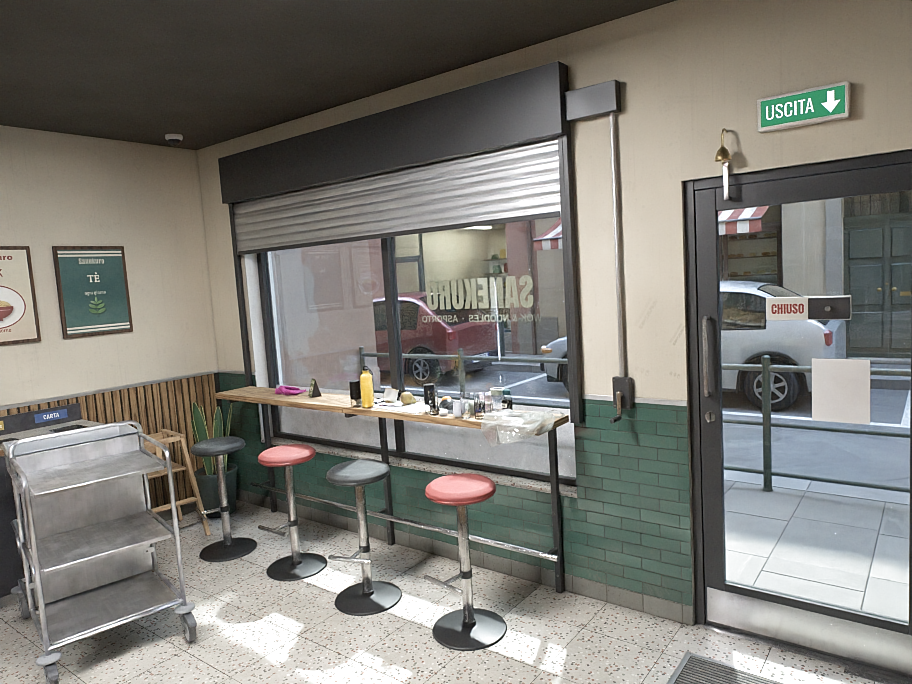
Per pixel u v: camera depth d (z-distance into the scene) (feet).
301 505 16.174
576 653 9.736
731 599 9.968
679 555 10.264
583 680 9.086
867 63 8.034
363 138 12.911
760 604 9.710
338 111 13.736
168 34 9.391
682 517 10.161
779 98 8.525
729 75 9.009
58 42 9.429
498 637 10.221
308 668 9.783
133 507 11.735
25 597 11.217
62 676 9.980
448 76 11.904
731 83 9.005
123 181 15.605
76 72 10.715
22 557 10.665
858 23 8.042
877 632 8.805
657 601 10.579
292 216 14.835
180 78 11.338
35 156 14.090
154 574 11.827
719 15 8.996
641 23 9.660
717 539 9.994
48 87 11.374
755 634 9.814
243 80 11.660
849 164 8.361
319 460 15.491
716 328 9.631
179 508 16.434
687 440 9.968
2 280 13.544
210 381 17.494
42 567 9.601
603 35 10.035
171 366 16.625
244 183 15.445
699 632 10.083
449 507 13.121
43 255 14.235
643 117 9.807
